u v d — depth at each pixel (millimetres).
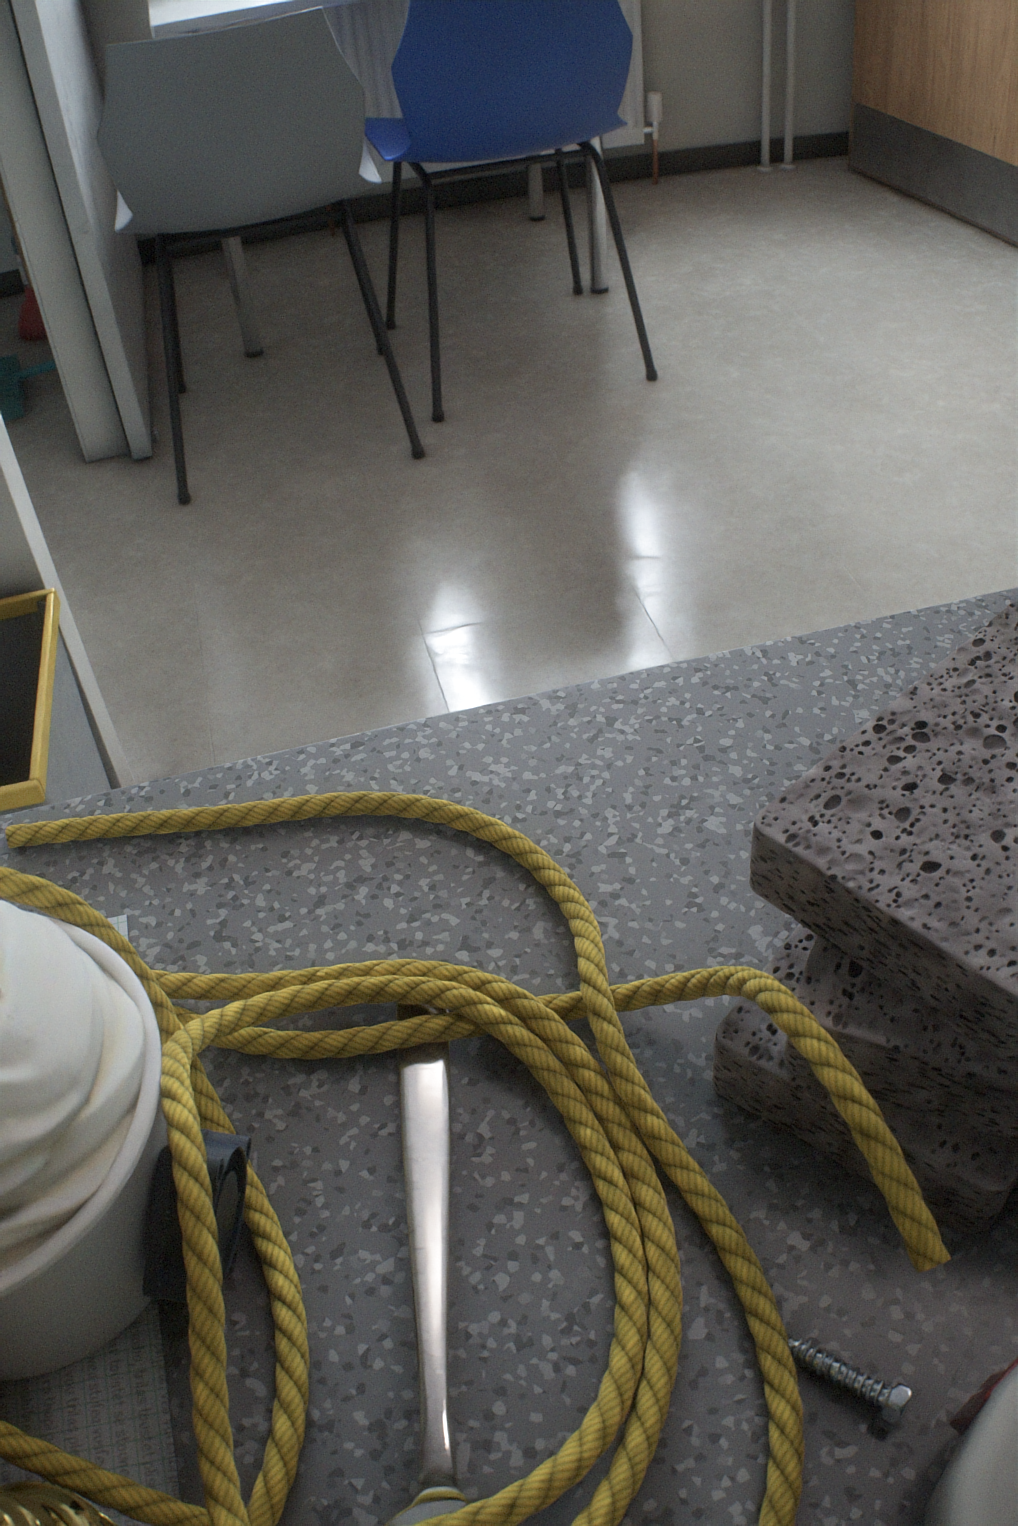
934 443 2196
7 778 1421
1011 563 1920
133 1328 251
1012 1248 248
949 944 234
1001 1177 240
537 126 2086
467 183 3222
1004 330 2518
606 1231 261
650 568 1976
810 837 257
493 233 3089
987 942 234
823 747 361
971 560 1933
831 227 2984
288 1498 224
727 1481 221
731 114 3254
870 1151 221
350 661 1868
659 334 2585
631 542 2032
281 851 349
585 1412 233
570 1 1921
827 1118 259
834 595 1892
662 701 381
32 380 2707
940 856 250
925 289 2685
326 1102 290
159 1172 236
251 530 2154
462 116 2038
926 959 239
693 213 3102
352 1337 248
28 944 234
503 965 315
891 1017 248
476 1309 251
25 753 1404
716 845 338
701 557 1988
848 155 3278
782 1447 218
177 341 2472
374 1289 256
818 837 257
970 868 247
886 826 257
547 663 1827
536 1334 246
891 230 2954
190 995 303
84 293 2168
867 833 257
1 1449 206
